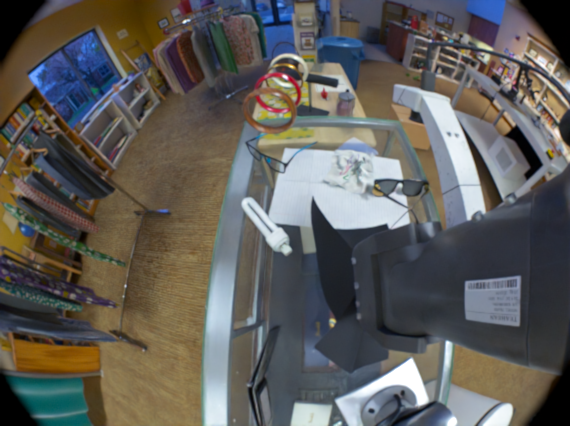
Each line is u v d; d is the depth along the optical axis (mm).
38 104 658
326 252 264
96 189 922
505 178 1063
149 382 923
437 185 1404
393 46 2768
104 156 1898
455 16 1766
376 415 170
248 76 2766
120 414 694
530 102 1034
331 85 640
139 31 1861
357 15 3033
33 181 417
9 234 552
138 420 702
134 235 1564
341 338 180
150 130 2448
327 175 417
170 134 2241
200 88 2856
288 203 399
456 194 85
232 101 2369
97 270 1438
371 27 3156
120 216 1712
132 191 1853
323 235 274
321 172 425
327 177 411
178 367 1001
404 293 86
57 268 1264
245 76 2786
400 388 193
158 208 1663
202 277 1311
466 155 84
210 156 1871
